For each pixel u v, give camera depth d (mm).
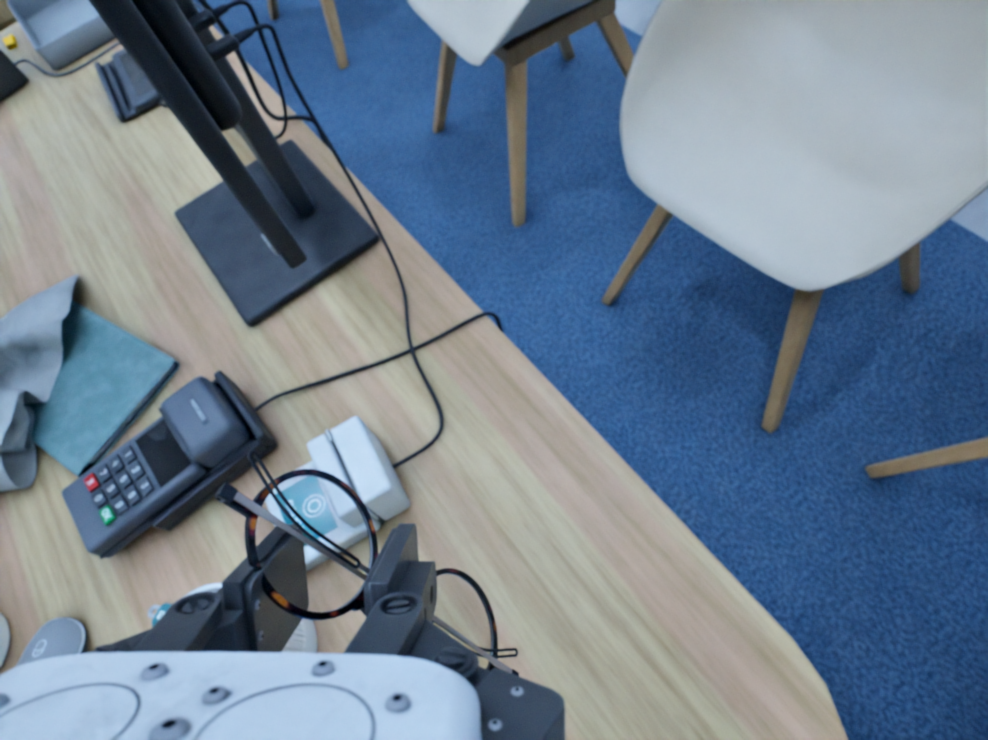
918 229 844
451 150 1827
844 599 1129
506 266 1599
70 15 1064
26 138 925
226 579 163
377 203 745
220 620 156
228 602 162
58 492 633
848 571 1149
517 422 585
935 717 1029
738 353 1383
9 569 602
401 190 1785
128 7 297
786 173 1038
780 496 1229
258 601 166
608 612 496
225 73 568
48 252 802
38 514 625
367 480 515
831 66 1106
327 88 2056
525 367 610
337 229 717
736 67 1130
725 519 1226
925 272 1399
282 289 689
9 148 921
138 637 152
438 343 640
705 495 1254
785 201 1007
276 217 429
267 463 608
